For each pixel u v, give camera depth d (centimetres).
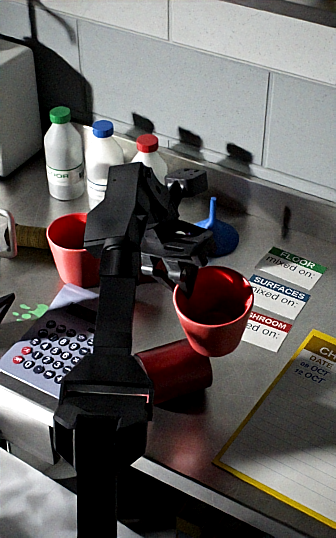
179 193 115.2
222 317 126.2
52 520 128.5
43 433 136.6
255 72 149.2
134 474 204.7
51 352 136.1
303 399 130.6
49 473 204.5
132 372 95.2
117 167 107.5
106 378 94.9
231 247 157.4
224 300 124.8
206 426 127.0
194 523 163.7
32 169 177.5
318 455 122.7
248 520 118.3
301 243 159.6
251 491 118.5
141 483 202.8
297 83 146.2
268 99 151.0
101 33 161.8
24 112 172.1
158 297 148.2
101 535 91.7
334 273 153.2
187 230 113.5
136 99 166.6
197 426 127.0
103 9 158.4
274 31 142.8
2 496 131.6
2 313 118.9
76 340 138.1
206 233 111.7
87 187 164.7
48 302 147.2
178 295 119.0
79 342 137.8
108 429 90.1
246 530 165.0
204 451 123.6
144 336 141.1
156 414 128.7
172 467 121.5
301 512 116.0
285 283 151.1
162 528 193.7
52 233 148.2
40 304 146.6
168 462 122.1
